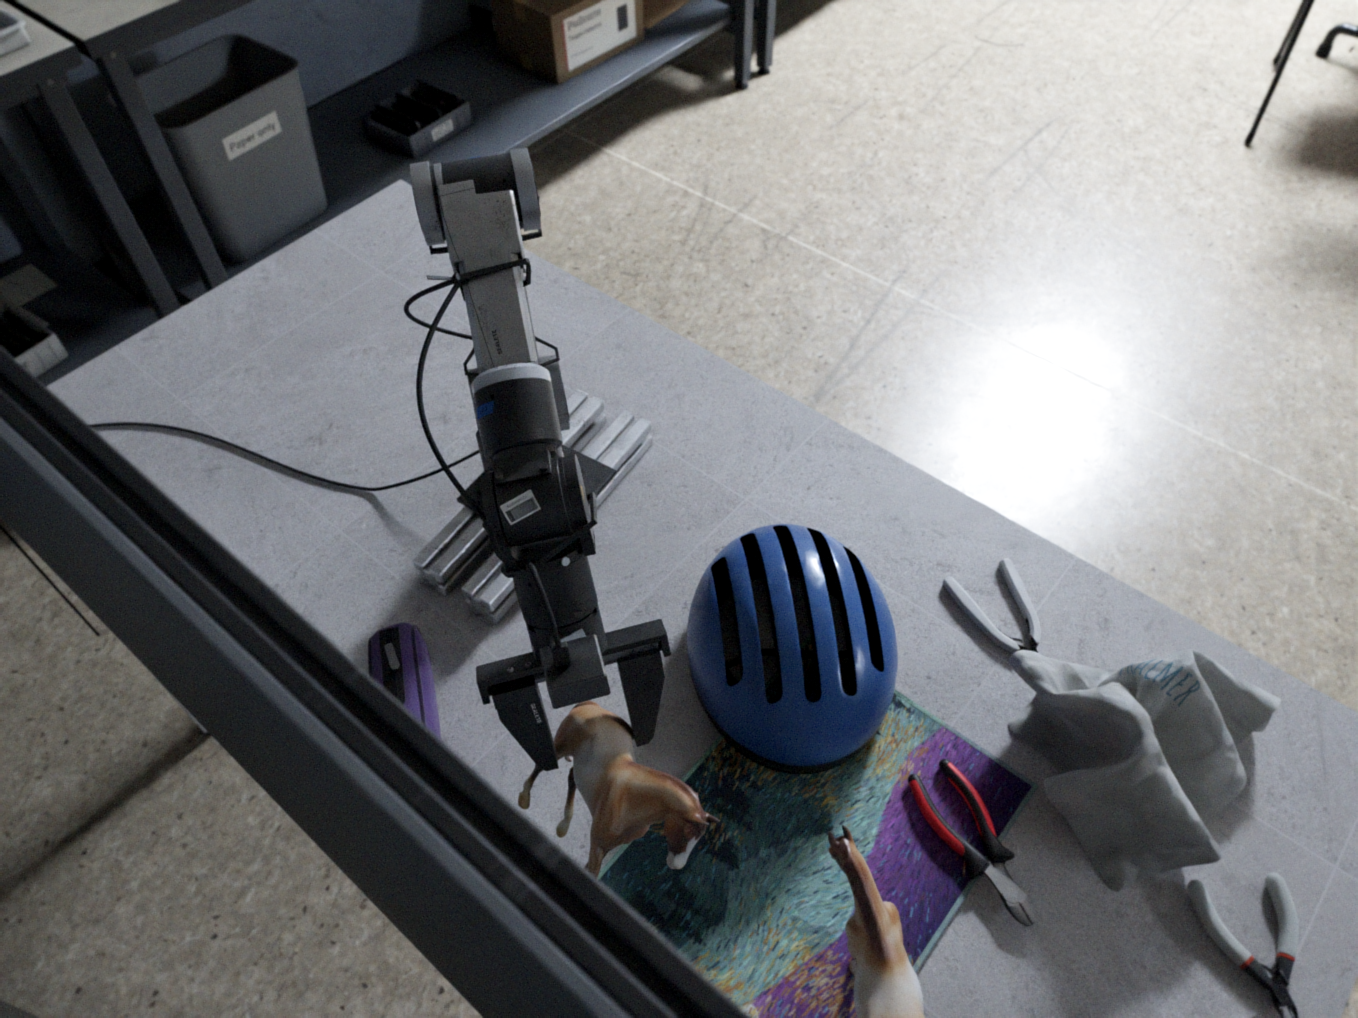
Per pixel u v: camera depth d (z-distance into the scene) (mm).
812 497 1171
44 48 1616
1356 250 2637
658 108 3148
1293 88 3138
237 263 2338
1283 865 897
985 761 960
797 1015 826
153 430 1262
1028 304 2533
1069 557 1110
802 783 950
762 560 962
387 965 1588
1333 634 1922
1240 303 2518
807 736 904
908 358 2421
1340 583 1993
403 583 1108
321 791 414
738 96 3182
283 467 1215
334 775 322
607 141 3038
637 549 1130
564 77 2805
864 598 990
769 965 851
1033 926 869
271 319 1390
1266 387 2334
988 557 1113
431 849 282
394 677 971
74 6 1706
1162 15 3448
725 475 1195
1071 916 874
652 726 809
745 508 1163
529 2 2709
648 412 1263
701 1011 255
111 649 1961
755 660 908
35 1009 1559
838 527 1143
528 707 779
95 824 1742
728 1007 255
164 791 1777
